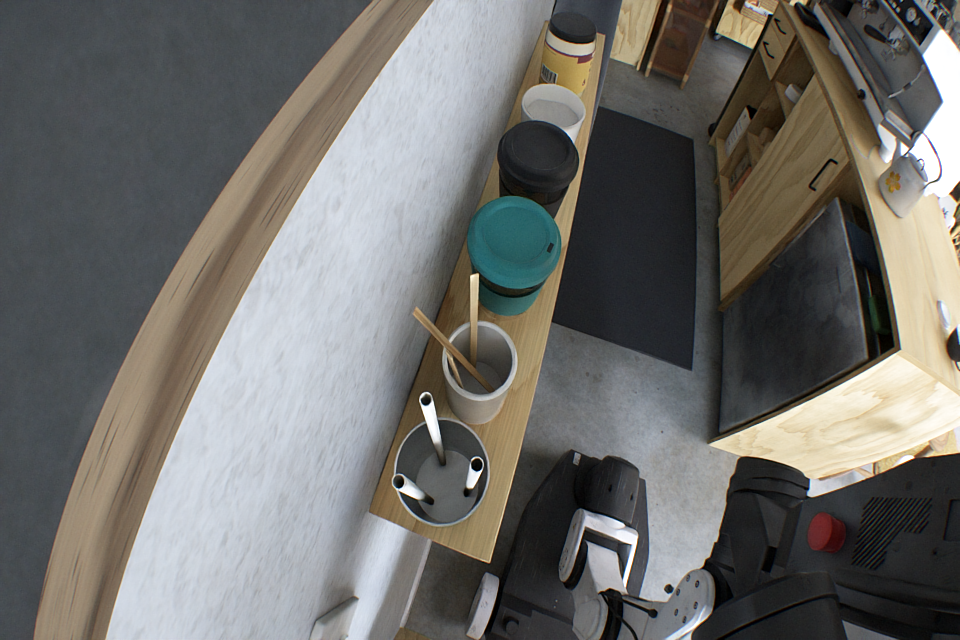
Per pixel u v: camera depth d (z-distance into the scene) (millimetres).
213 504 116
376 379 262
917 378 606
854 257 832
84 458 55
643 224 1868
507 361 323
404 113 186
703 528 1316
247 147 79
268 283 121
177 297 72
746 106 1781
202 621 117
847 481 1315
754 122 1591
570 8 767
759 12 2211
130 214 56
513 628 1022
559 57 474
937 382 567
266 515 154
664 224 1868
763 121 1560
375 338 238
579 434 1485
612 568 977
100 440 58
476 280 259
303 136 99
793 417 1013
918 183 625
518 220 328
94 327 53
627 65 2436
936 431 689
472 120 326
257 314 119
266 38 73
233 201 81
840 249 892
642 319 1663
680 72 2259
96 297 53
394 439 356
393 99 169
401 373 324
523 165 348
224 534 125
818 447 1098
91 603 56
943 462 142
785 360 1094
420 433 256
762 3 2106
